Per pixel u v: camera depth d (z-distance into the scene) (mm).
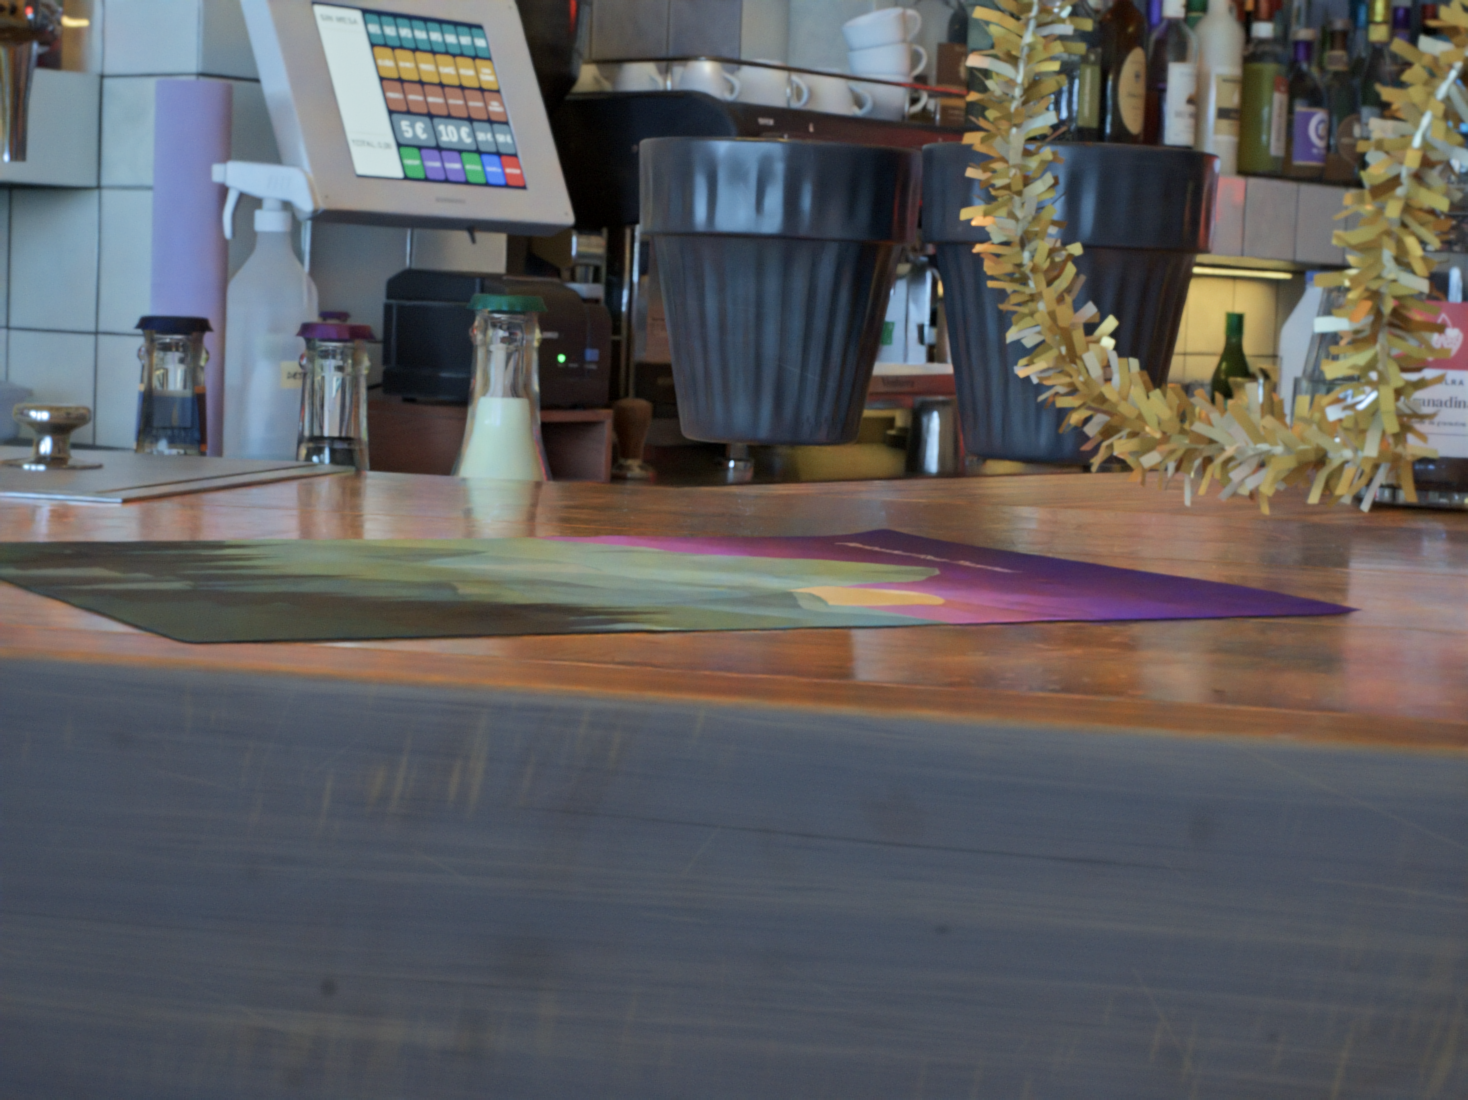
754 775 523
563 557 781
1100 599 724
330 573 713
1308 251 4413
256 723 542
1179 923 509
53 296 3132
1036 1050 516
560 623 624
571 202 3571
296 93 2910
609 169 3530
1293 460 603
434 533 849
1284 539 959
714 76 3551
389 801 538
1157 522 1015
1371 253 572
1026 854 514
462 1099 539
